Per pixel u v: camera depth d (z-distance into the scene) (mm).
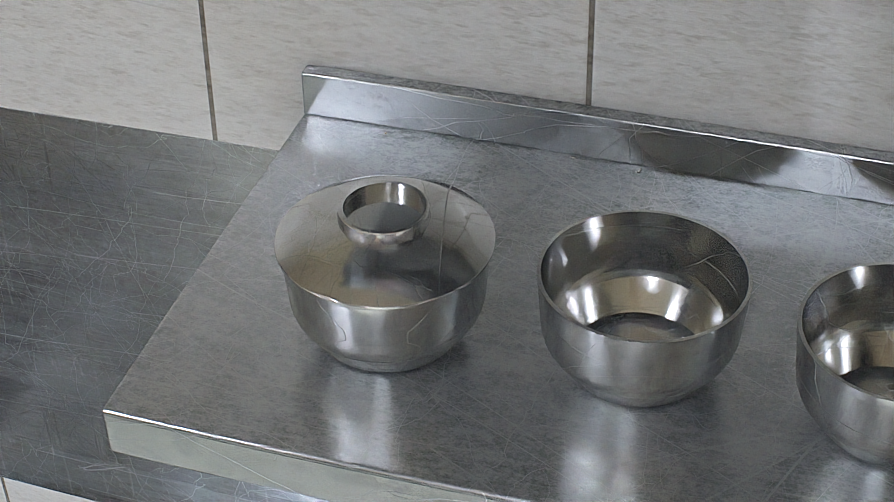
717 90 930
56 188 1125
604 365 754
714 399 791
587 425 777
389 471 753
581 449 763
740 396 793
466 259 779
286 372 810
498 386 801
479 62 965
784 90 917
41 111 1088
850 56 892
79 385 1240
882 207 924
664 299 837
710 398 792
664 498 736
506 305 853
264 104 1030
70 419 1267
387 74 989
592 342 749
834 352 797
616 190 939
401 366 795
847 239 898
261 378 806
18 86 1081
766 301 854
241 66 1017
